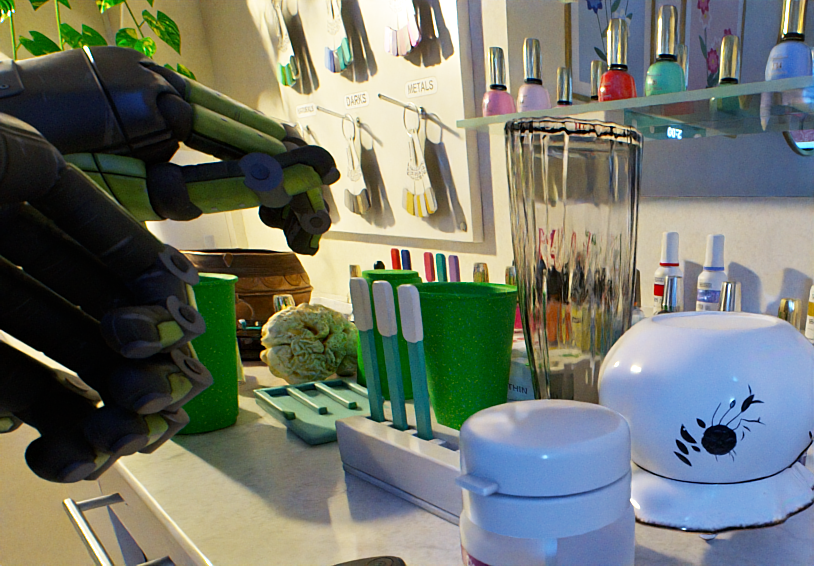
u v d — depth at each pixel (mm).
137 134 231
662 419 234
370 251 1059
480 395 429
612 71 572
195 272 189
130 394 163
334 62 903
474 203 817
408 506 332
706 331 240
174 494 335
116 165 230
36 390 183
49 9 1099
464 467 190
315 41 963
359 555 282
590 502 187
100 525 765
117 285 181
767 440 240
